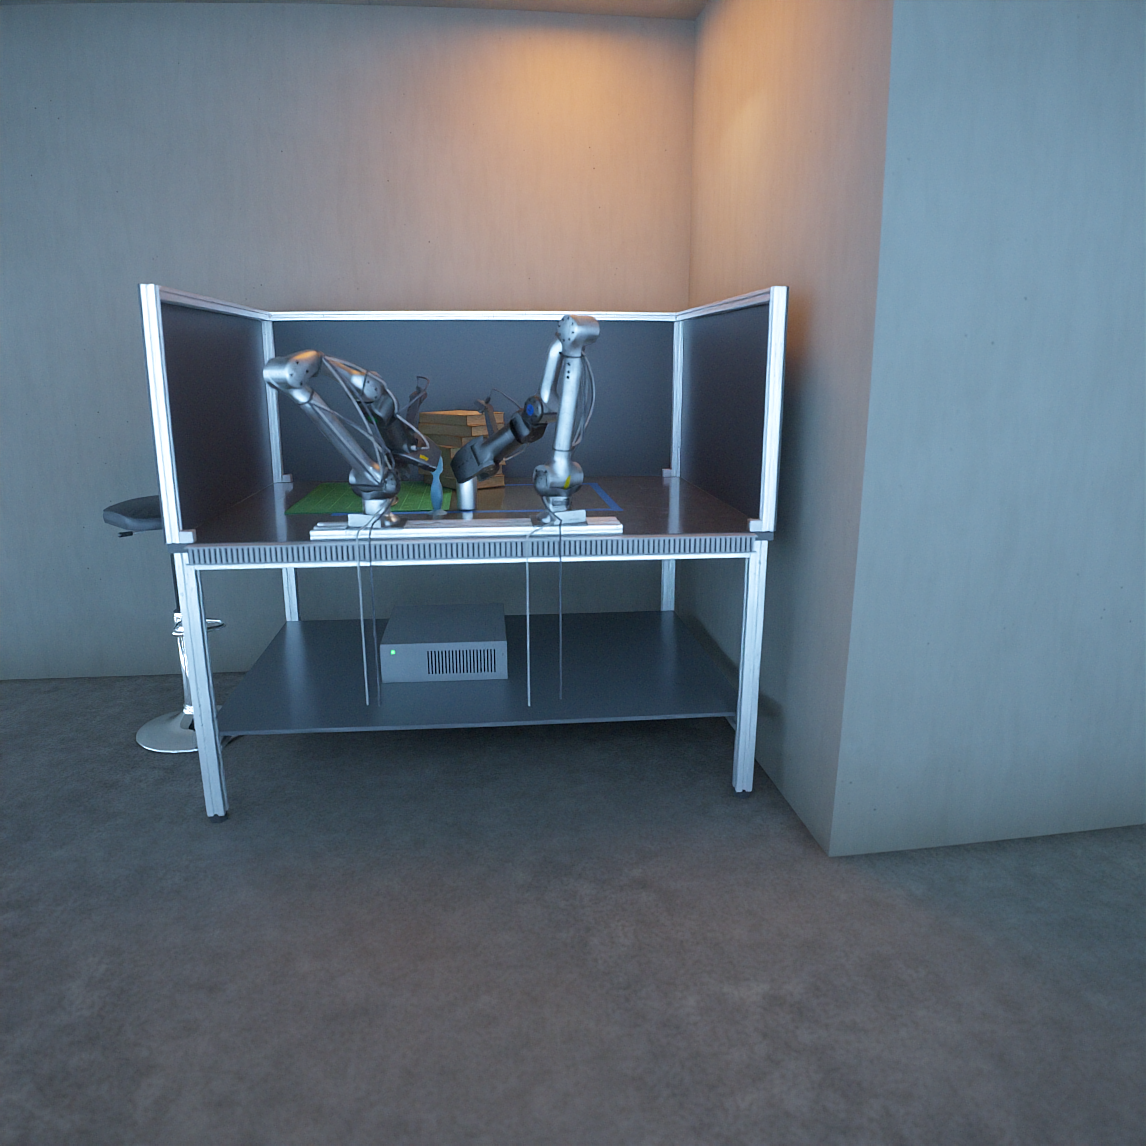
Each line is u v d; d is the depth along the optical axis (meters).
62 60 2.555
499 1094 1.293
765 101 2.174
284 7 2.606
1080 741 1.961
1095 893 1.779
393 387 2.864
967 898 1.777
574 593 3.221
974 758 1.931
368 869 1.896
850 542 1.794
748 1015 1.459
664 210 2.919
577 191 2.866
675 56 2.796
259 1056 1.358
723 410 2.434
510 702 2.260
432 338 2.838
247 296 2.811
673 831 2.060
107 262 2.724
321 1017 1.449
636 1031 1.425
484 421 2.672
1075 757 1.971
